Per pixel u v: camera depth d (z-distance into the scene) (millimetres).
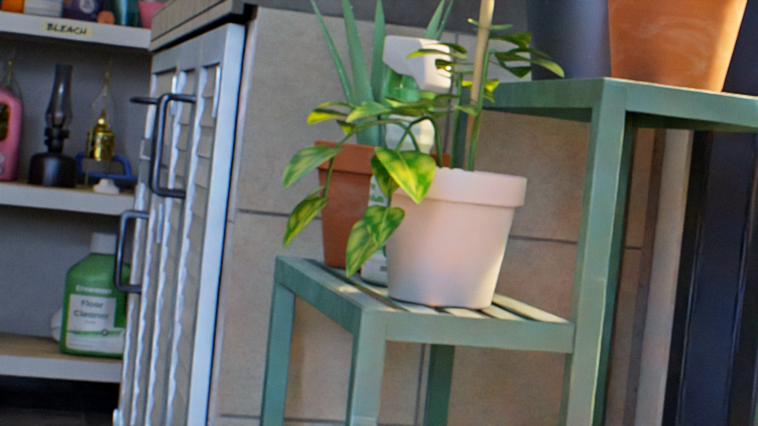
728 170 1697
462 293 1237
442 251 1226
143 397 2220
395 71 1397
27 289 3938
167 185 2154
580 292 1225
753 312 1559
